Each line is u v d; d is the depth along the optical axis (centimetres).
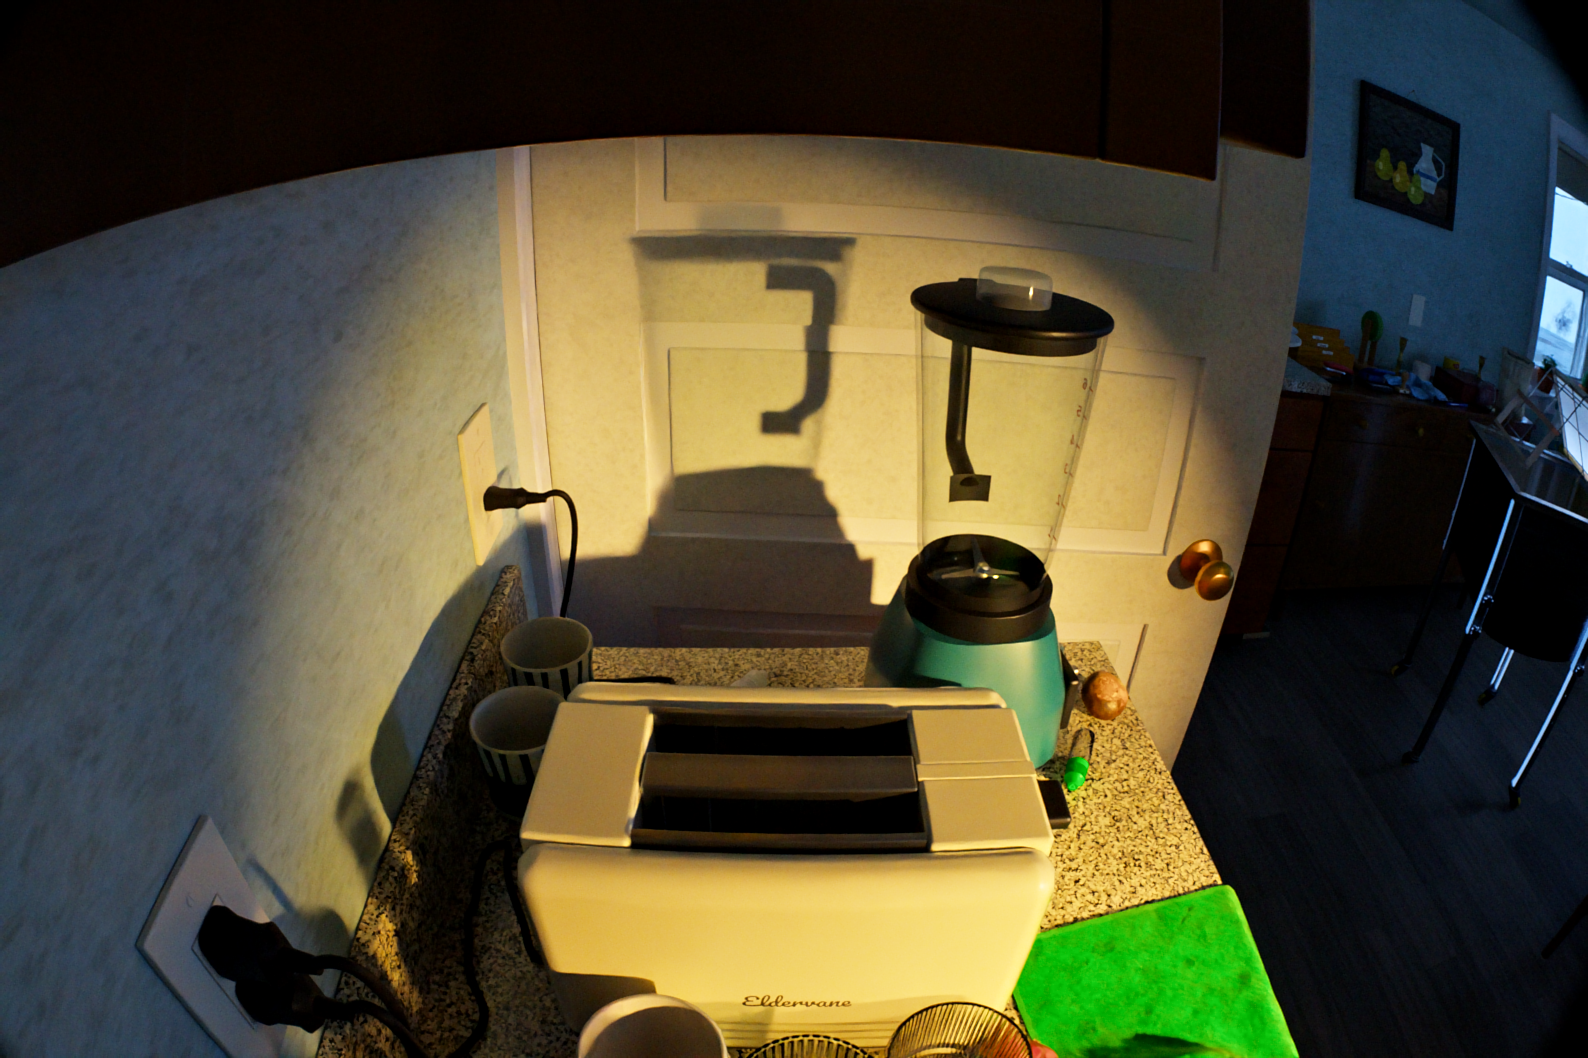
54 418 20.6
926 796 43.6
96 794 22.3
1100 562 99.6
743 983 41.9
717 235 84.4
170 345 27.8
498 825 64.5
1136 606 102.3
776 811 44.9
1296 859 164.0
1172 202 78.7
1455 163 207.5
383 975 43.0
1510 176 207.5
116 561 24.8
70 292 20.6
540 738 66.8
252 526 35.7
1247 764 195.0
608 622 108.2
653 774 44.9
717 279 86.7
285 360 38.3
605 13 8.8
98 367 23.0
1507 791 168.4
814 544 101.0
